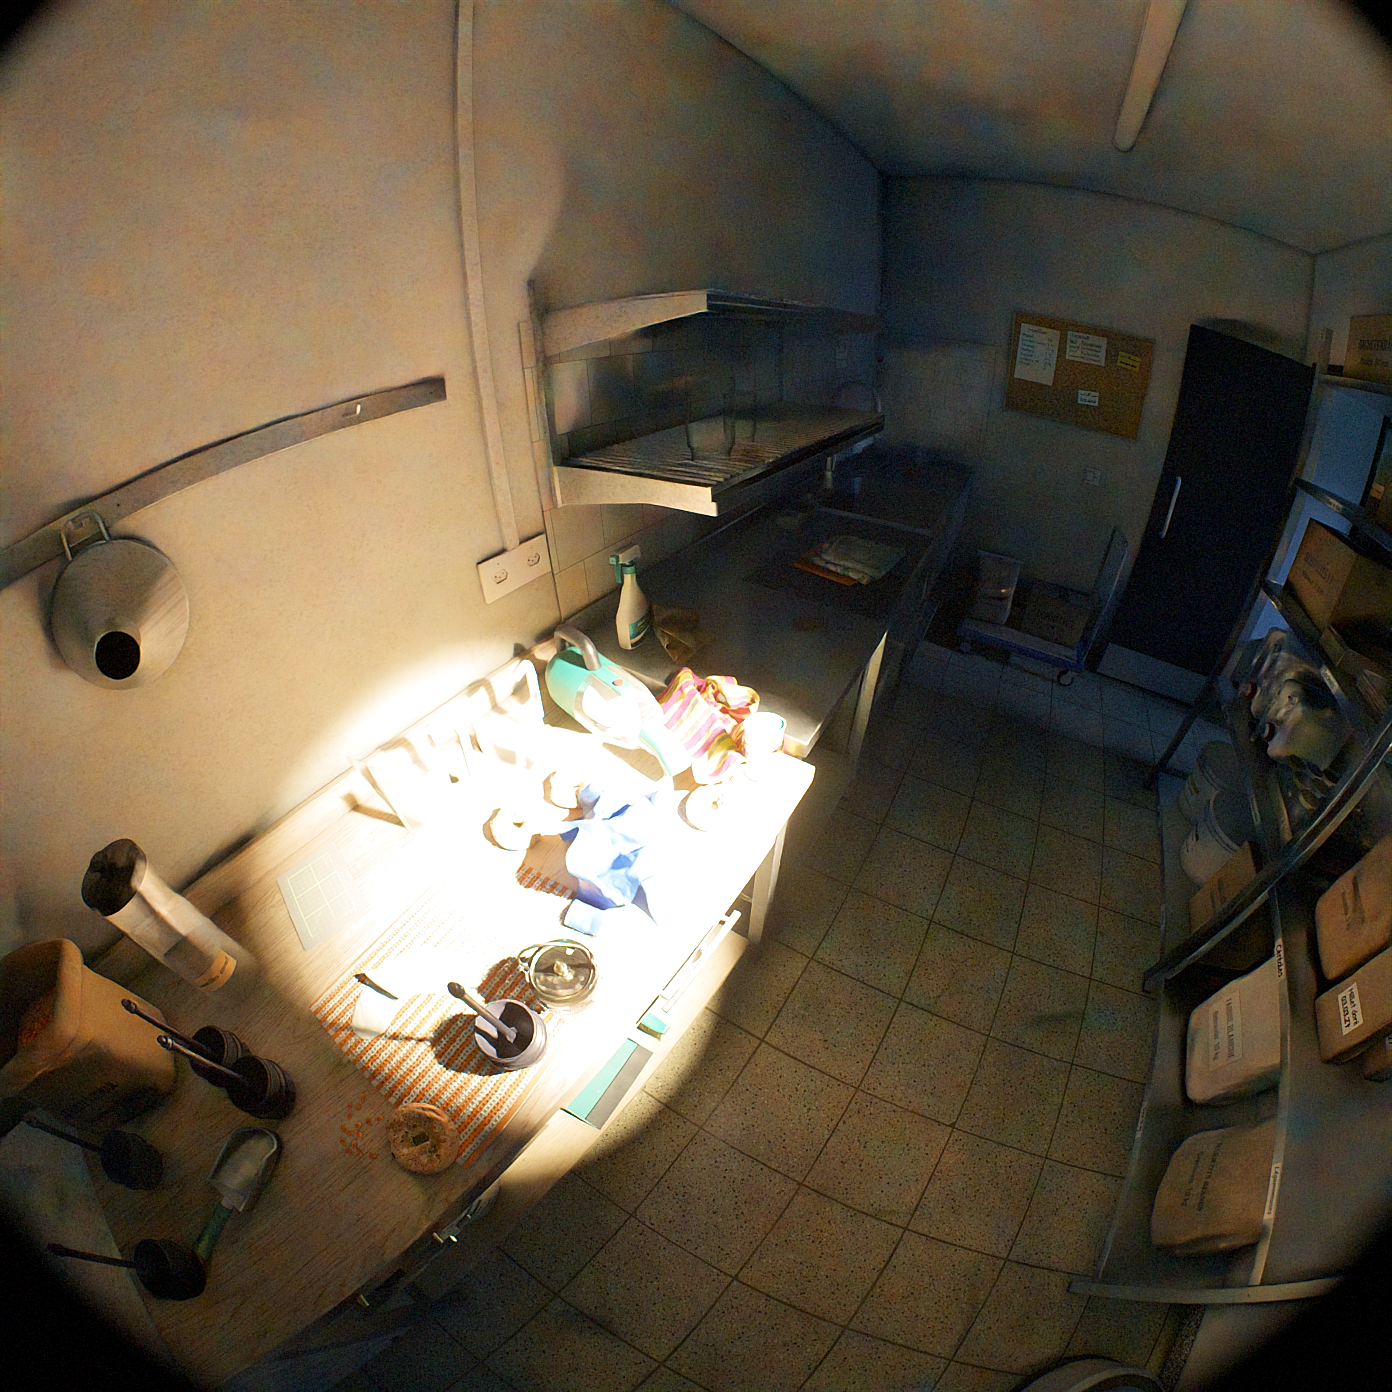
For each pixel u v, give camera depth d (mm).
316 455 611
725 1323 474
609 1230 687
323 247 487
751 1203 751
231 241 375
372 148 459
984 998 1150
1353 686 610
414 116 476
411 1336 331
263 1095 341
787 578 1457
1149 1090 692
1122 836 1533
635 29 658
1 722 260
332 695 742
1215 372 1390
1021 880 1472
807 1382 312
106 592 352
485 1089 430
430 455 779
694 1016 1087
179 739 514
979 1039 1046
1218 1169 337
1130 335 1702
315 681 709
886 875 1569
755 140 1133
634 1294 541
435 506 821
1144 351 1697
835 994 1237
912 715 2244
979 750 2024
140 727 457
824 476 2199
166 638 447
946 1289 469
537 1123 407
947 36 680
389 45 368
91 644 336
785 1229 684
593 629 1251
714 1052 1113
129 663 376
